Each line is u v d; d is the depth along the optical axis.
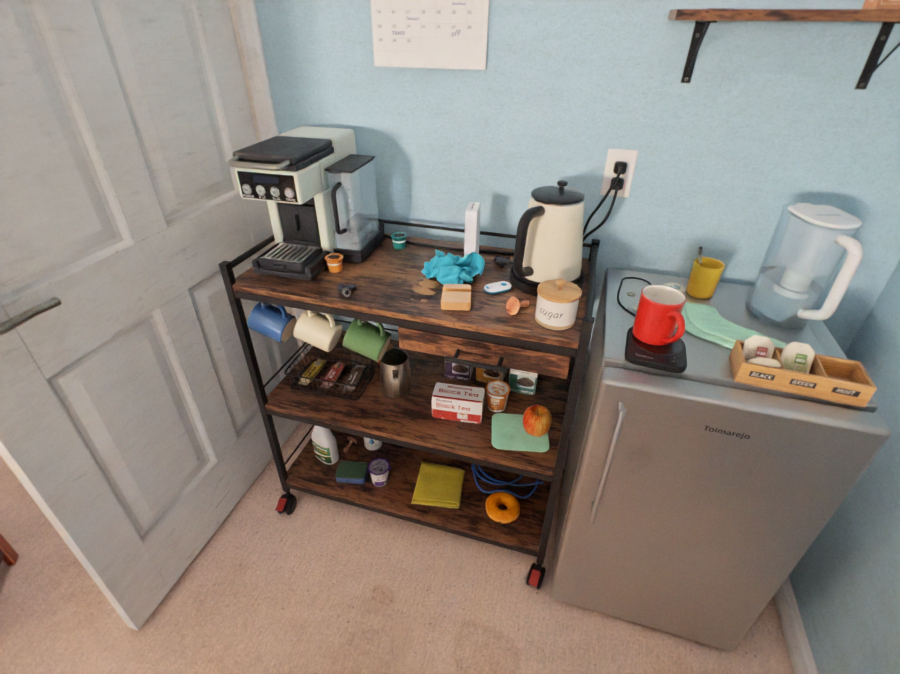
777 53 0.975
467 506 1.465
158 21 1.051
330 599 1.365
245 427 1.596
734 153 1.089
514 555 1.479
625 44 1.042
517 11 1.067
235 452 1.560
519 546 1.363
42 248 0.899
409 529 1.552
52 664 1.226
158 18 1.050
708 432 0.886
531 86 1.138
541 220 1.039
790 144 1.050
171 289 1.202
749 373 0.864
